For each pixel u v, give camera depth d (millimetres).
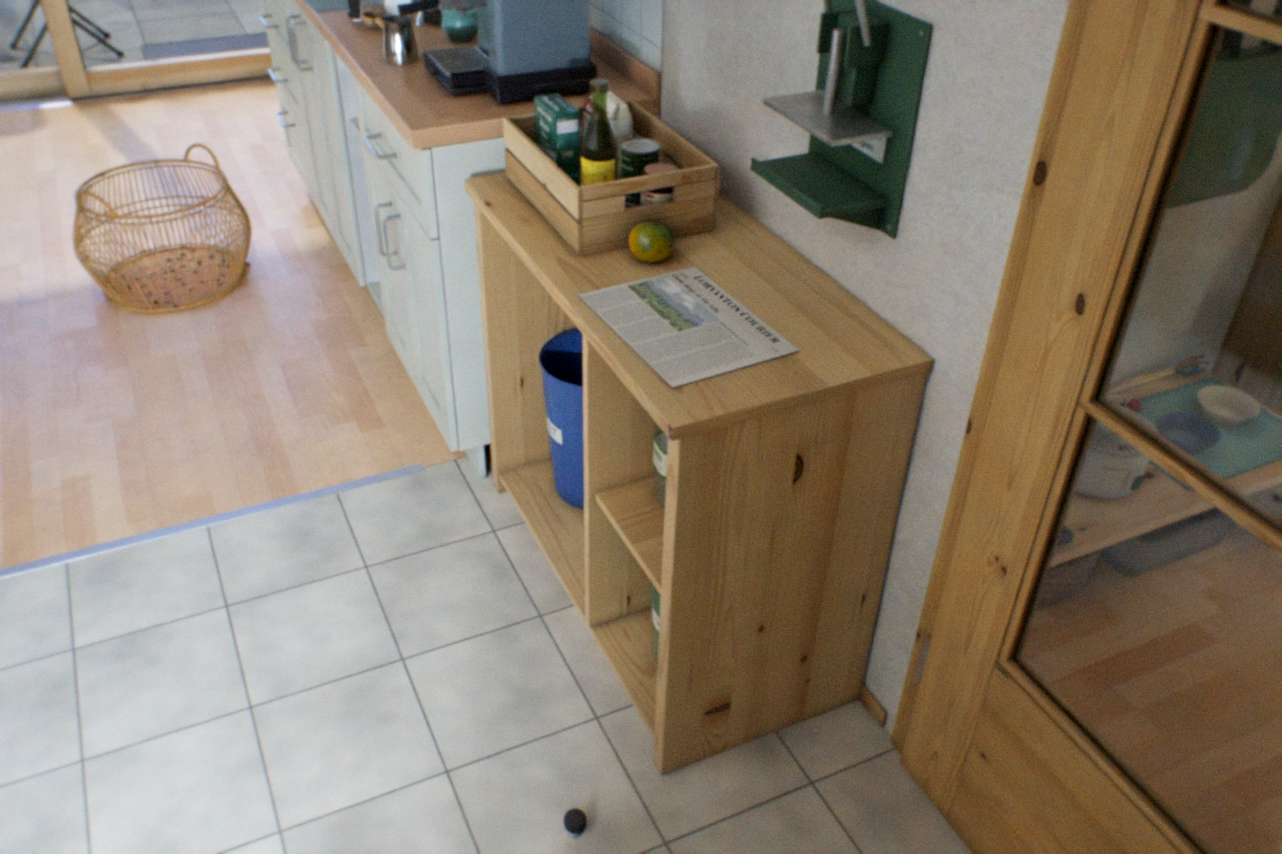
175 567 2441
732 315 1798
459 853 1887
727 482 1667
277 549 2497
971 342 1630
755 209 2114
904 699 2014
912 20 1569
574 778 2016
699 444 1596
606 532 2100
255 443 2818
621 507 1996
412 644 2273
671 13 2235
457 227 2322
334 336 3252
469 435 2634
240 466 2739
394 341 2986
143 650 2242
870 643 2089
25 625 2290
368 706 2139
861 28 1591
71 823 1916
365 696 2159
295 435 2850
